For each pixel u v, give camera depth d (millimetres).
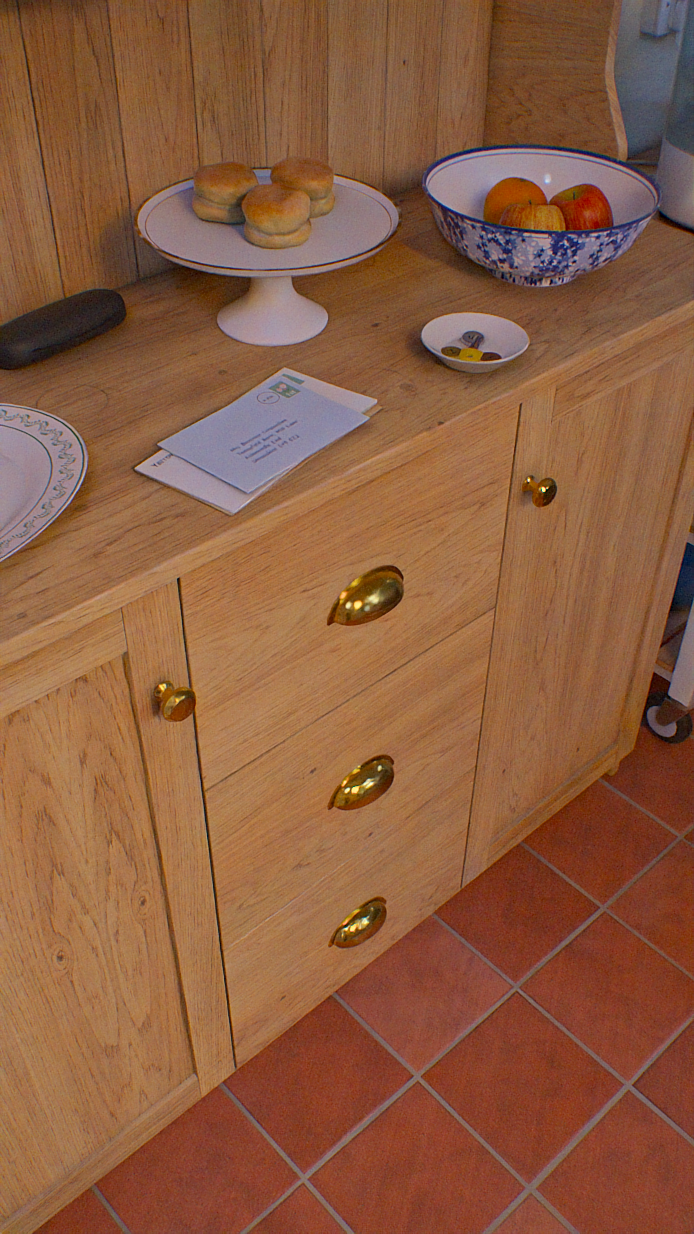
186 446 1011
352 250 1091
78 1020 1179
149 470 986
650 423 1388
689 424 1464
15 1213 1290
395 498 1088
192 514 949
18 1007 1095
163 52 1162
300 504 977
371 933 1490
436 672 1314
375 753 1311
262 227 1071
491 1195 1437
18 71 1069
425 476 1104
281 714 1139
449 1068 1565
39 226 1165
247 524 943
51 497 924
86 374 1123
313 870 1351
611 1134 1498
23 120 1097
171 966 1253
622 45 1684
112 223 1223
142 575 889
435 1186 1445
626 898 1782
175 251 1084
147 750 1021
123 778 1030
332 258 1077
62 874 1039
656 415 1389
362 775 1297
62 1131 1271
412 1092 1539
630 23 1672
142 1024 1273
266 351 1164
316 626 1104
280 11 1232
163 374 1125
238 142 1281
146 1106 1379
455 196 1347
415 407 1084
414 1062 1572
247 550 978
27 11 1046
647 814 1911
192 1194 1433
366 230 1128
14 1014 1096
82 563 897
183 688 973
